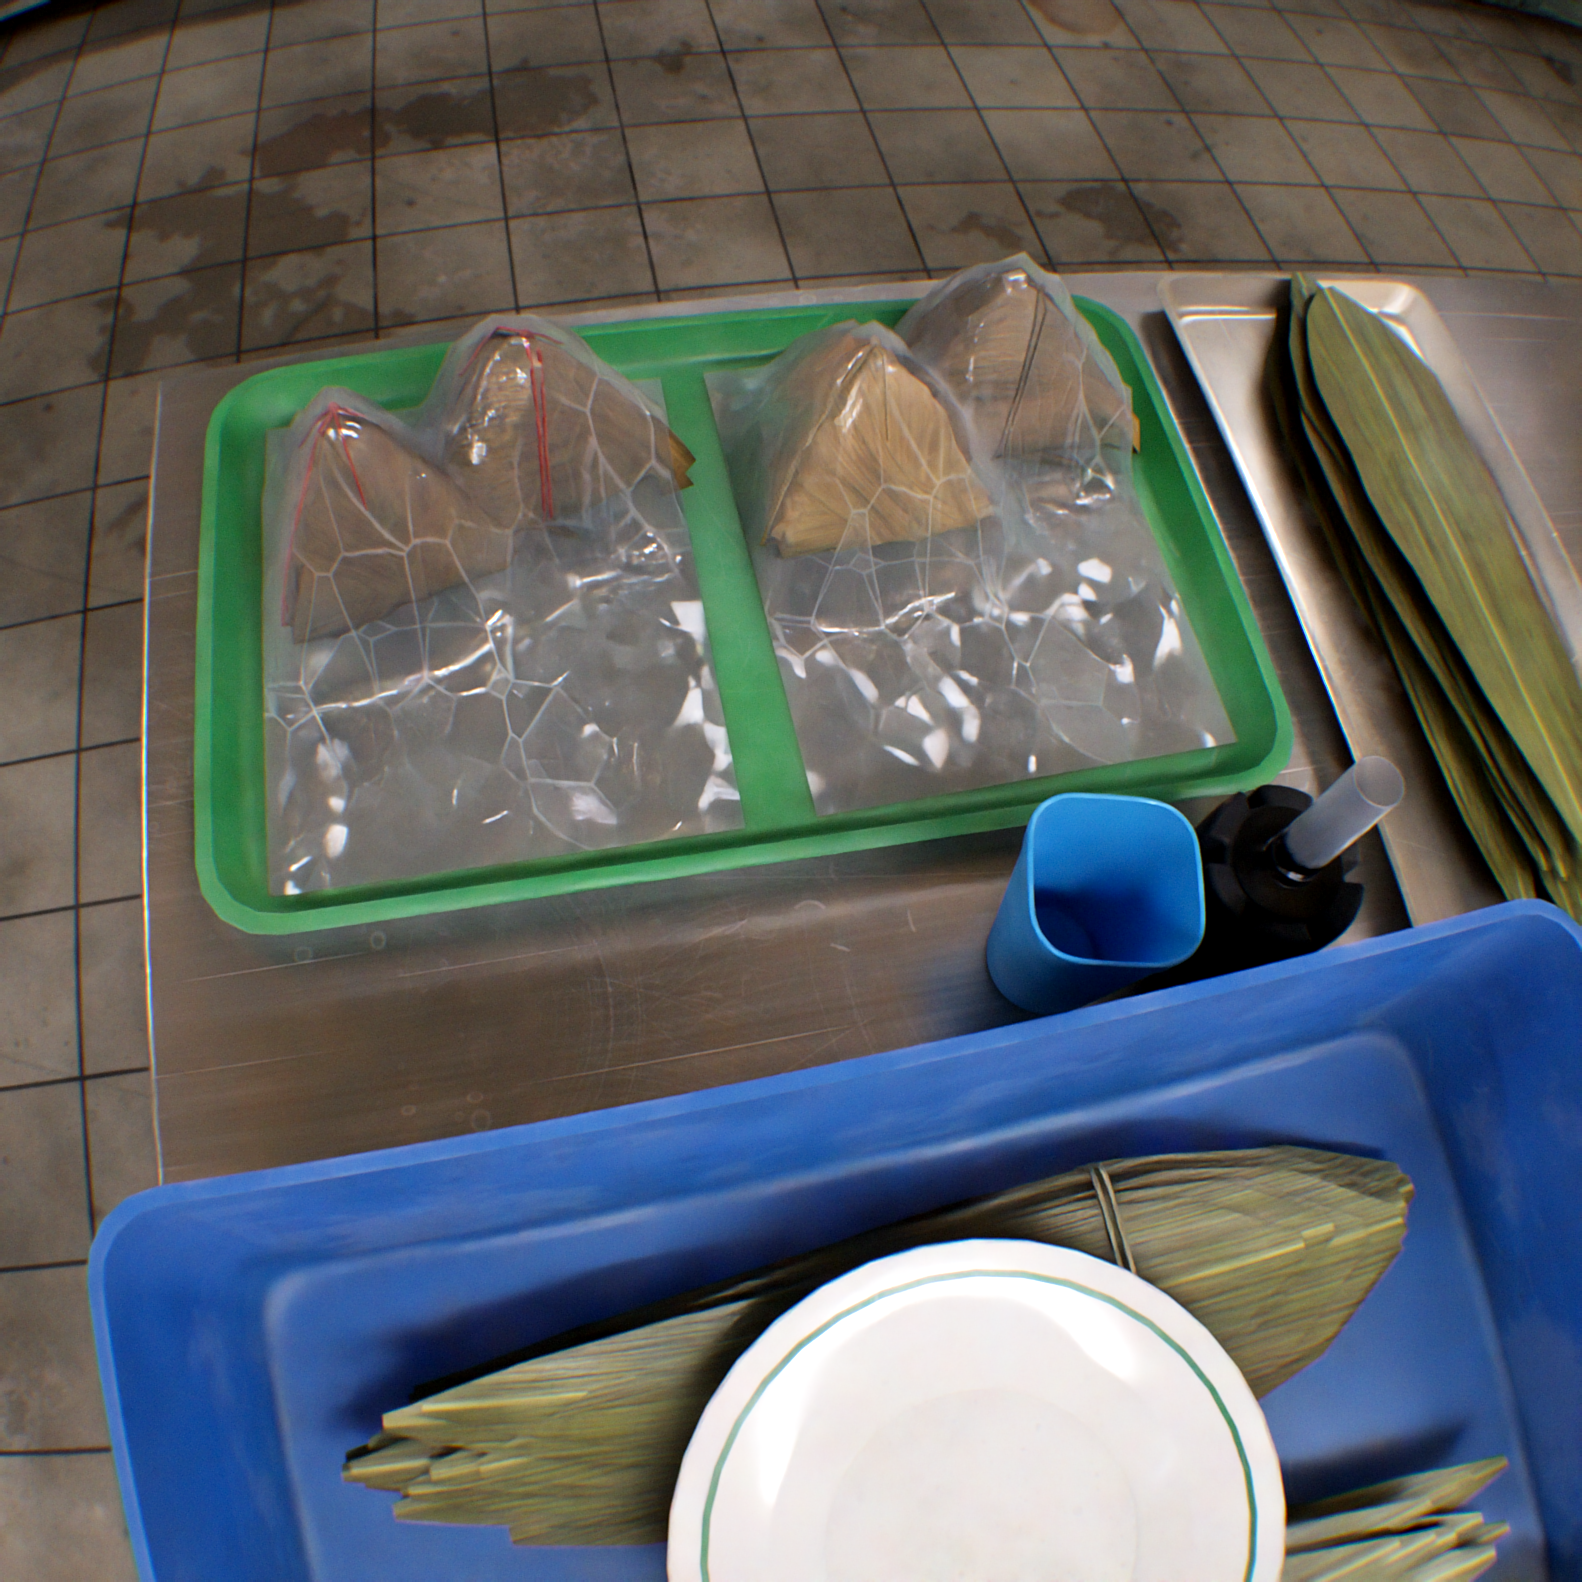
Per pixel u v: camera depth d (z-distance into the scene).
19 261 1.687
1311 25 2.229
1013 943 0.464
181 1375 0.353
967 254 1.814
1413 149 2.083
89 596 1.467
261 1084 0.478
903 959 0.522
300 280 1.694
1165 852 0.462
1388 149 2.070
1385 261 1.926
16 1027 1.257
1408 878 0.557
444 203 1.774
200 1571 0.318
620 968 0.510
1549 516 0.657
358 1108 0.478
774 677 0.564
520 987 0.503
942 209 1.850
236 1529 0.353
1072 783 0.557
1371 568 0.588
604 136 1.859
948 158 1.903
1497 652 0.563
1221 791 0.541
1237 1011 0.415
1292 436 0.637
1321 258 1.906
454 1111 0.482
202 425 0.597
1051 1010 0.504
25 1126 1.218
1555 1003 0.418
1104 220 1.879
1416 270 1.928
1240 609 0.579
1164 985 0.528
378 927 0.507
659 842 0.530
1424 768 0.580
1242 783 0.543
